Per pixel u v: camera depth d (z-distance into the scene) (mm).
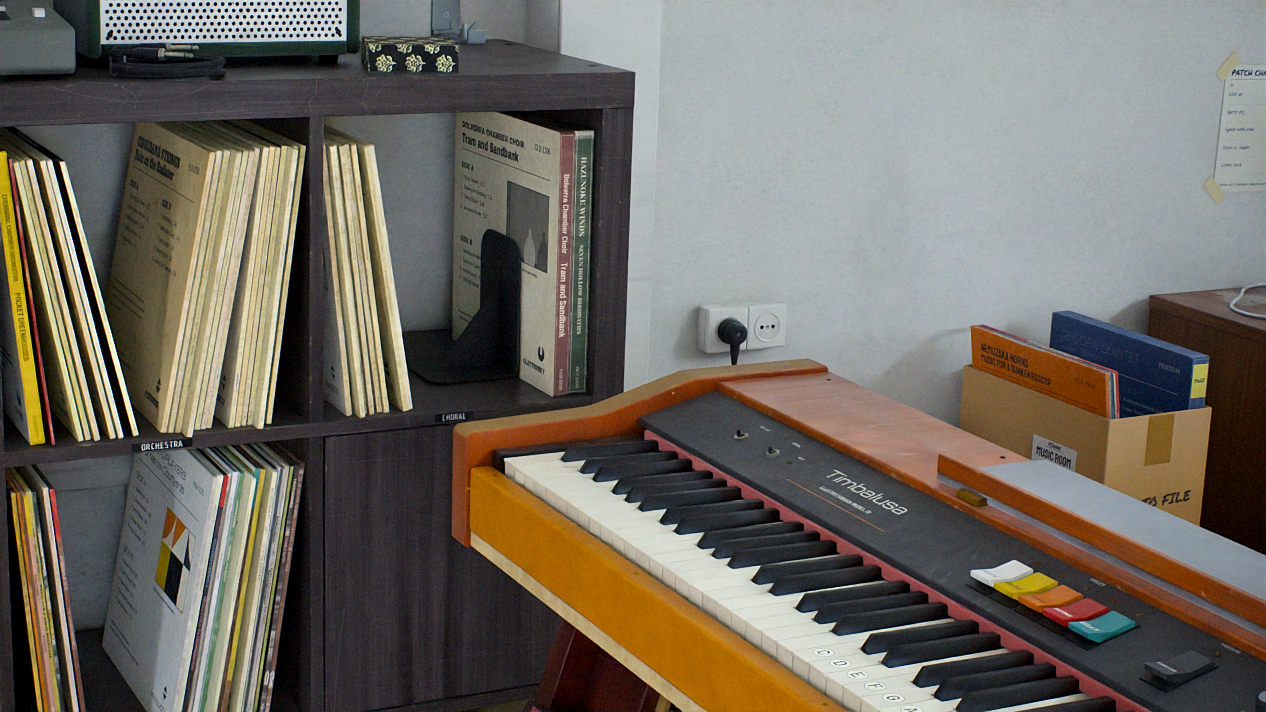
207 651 2416
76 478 2698
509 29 2849
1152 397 3128
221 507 2380
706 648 1663
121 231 2560
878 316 3236
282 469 2405
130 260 2512
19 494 2274
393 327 2427
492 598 2556
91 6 2293
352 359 2409
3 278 2243
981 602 1652
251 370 2362
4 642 2289
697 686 1682
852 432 2010
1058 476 1893
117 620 2631
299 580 2476
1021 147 3287
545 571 1930
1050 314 3389
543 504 1966
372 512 2457
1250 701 1449
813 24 3065
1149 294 3476
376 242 2400
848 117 3129
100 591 2751
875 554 1772
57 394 2333
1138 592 1613
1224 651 1518
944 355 3311
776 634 1629
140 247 2481
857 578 1748
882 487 1885
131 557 2607
